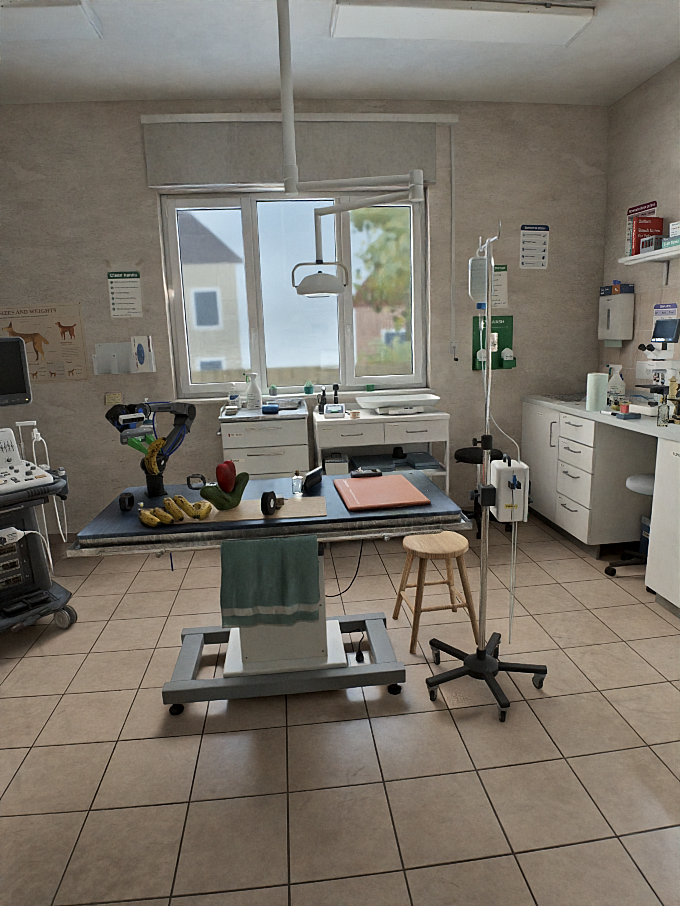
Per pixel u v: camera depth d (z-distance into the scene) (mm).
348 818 1523
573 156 3647
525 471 1856
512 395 3944
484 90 3353
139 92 3196
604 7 2454
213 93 3268
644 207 3337
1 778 1687
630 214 3480
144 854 1420
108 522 1861
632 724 1839
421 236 3742
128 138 3338
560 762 1691
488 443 1885
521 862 1361
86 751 1808
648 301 3361
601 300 3694
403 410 3445
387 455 3831
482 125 3545
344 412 3426
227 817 1537
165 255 3591
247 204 3561
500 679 2132
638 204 3394
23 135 3267
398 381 3908
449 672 2028
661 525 2506
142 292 3534
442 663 2257
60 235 3409
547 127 3590
